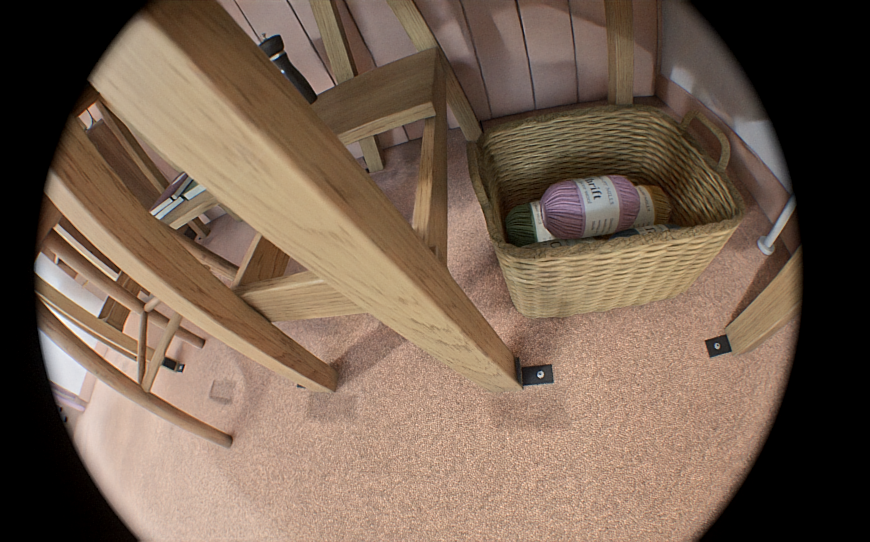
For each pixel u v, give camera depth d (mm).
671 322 290
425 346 210
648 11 374
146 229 148
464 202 551
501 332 378
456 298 189
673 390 248
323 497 322
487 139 389
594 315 341
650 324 302
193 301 190
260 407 445
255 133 75
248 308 254
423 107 297
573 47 511
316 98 515
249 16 467
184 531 326
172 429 490
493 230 277
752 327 190
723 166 200
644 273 255
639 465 223
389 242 129
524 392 323
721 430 193
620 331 315
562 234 311
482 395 340
